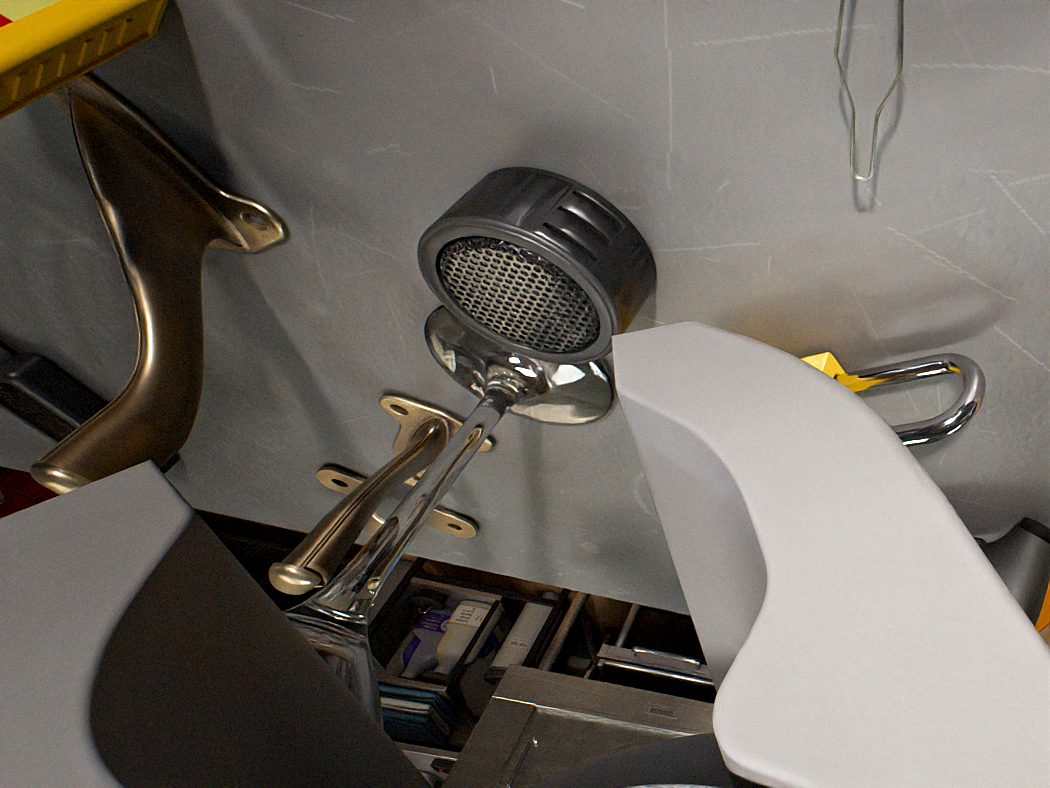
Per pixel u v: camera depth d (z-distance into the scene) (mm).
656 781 55
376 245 200
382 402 252
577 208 173
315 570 194
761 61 151
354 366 242
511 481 289
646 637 2809
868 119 158
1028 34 142
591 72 156
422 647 2411
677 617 2631
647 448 88
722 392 83
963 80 150
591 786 54
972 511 274
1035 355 208
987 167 164
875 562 59
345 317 224
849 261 189
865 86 153
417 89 163
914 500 65
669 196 178
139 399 177
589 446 265
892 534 62
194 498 327
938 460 251
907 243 182
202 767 57
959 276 189
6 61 126
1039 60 145
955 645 53
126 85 169
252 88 167
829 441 73
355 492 210
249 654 69
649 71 155
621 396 86
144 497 72
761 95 156
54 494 1498
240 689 66
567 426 257
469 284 173
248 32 157
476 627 2378
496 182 170
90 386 266
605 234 176
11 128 182
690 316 209
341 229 197
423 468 269
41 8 132
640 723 2068
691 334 104
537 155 173
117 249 177
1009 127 157
